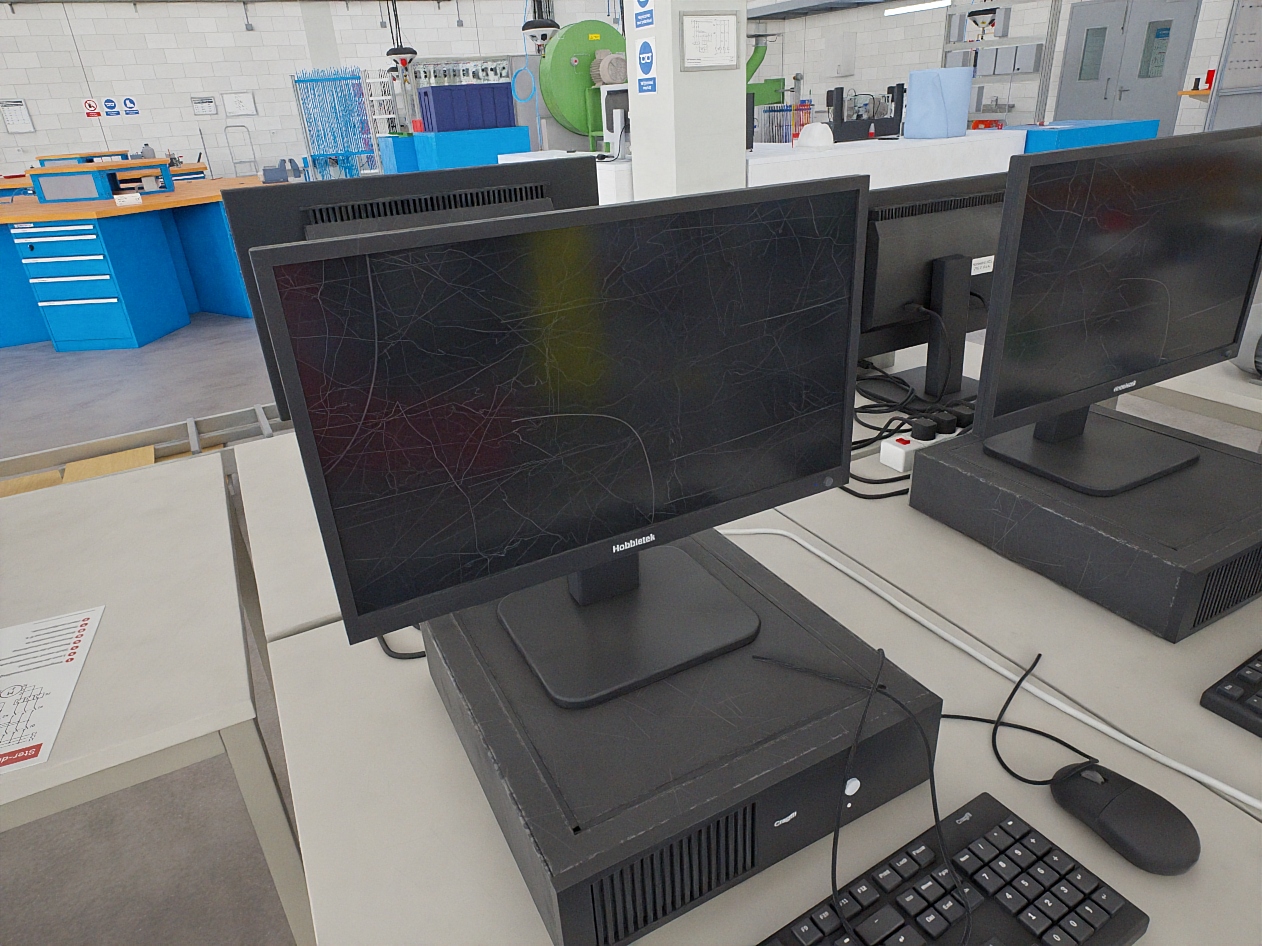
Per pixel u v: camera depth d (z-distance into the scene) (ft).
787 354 2.382
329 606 3.305
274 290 1.655
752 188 2.124
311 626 3.232
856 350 2.496
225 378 14.773
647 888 1.852
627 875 1.800
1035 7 38.094
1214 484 3.187
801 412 2.493
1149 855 1.960
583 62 29.419
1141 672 2.667
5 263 17.420
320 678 2.883
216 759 5.910
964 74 15.096
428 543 2.042
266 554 3.733
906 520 3.682
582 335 2.038
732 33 12.470
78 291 16.682
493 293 1.888
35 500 4.435
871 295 4.649
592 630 2.476
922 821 2.180
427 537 2.035
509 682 2.334
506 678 2.351
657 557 2.848
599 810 1.894
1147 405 11.078
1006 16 25.631
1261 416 4.778
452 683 2.364
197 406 13.388
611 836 1.826
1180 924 1.878
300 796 2.386
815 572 3.330
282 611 3.291
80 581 3.605
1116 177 2.804
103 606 3.399
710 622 2.479
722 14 12.260
